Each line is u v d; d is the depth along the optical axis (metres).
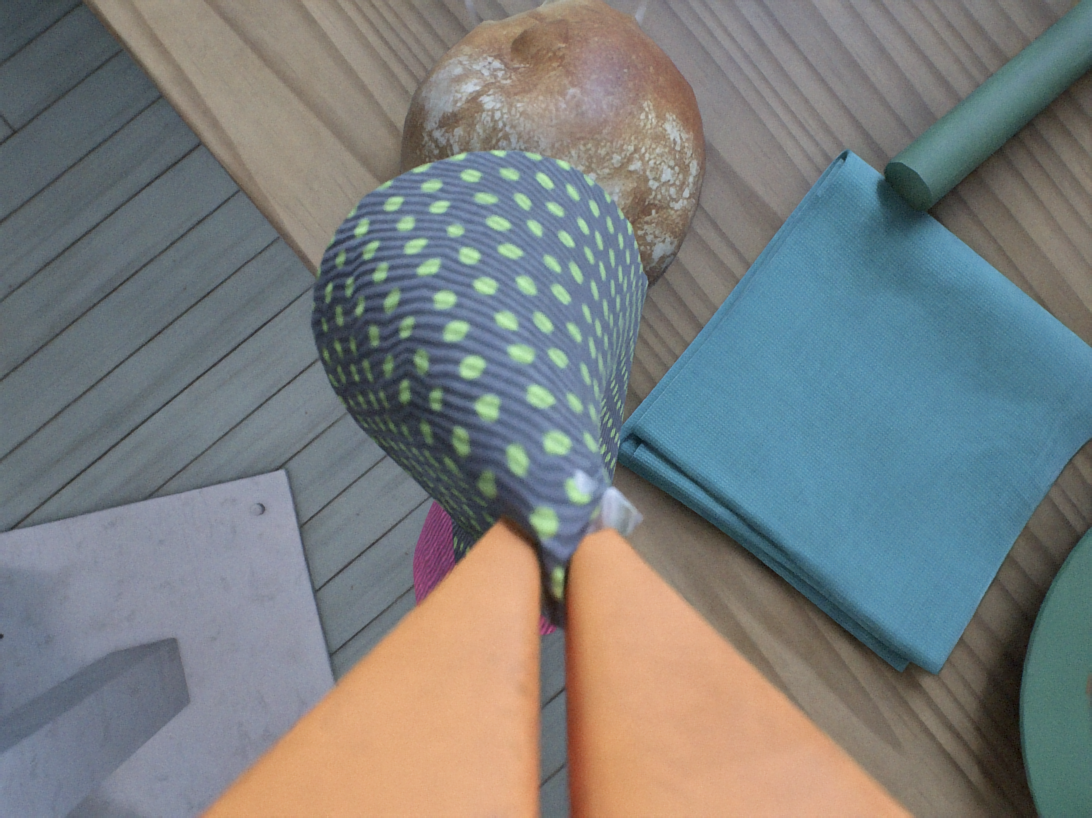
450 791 0.059
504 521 0.094
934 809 0.288
